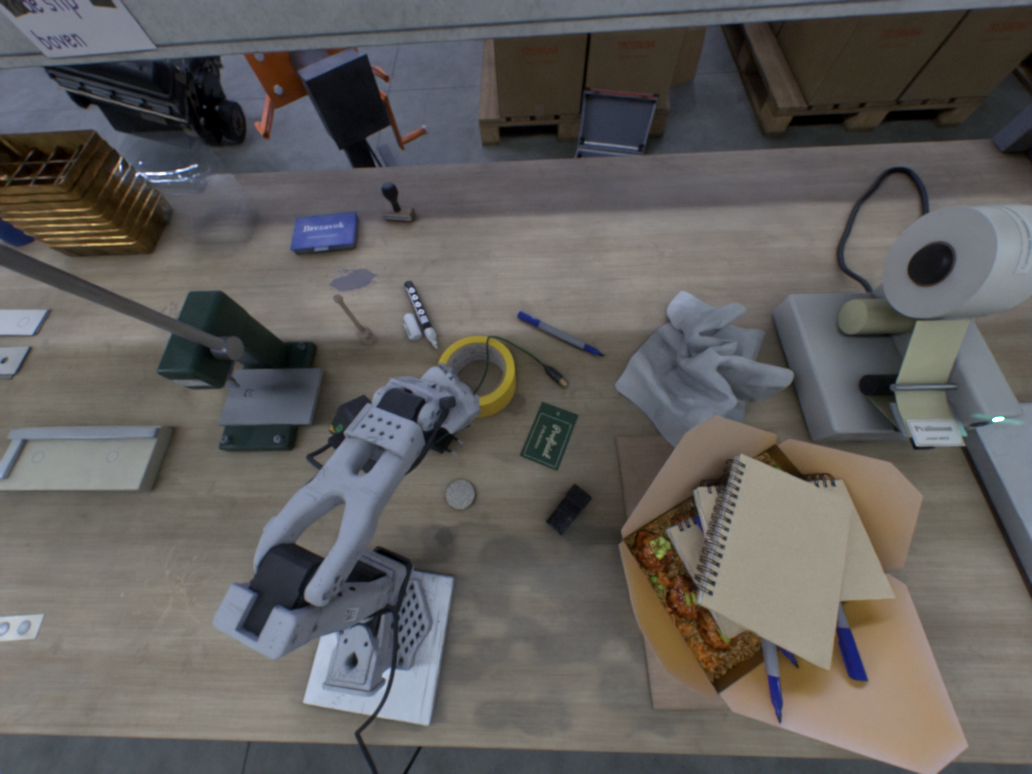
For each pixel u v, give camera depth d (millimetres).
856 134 1993
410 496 497
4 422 571
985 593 423
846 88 1811
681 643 356
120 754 1131
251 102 2383
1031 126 638
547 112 1943
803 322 511
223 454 533
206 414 559
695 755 1063
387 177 737
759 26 2172
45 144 619
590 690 407
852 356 488
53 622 460
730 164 703
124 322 633
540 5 319
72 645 450
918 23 1586
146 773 1110
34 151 619
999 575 429
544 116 1963
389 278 640
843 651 329
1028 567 425
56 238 650
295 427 534
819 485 383
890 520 364
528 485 495
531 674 416
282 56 1044
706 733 389
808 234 631
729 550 345
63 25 332
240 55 2603
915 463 481
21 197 571
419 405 308
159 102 1826
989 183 653
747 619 323
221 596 462
